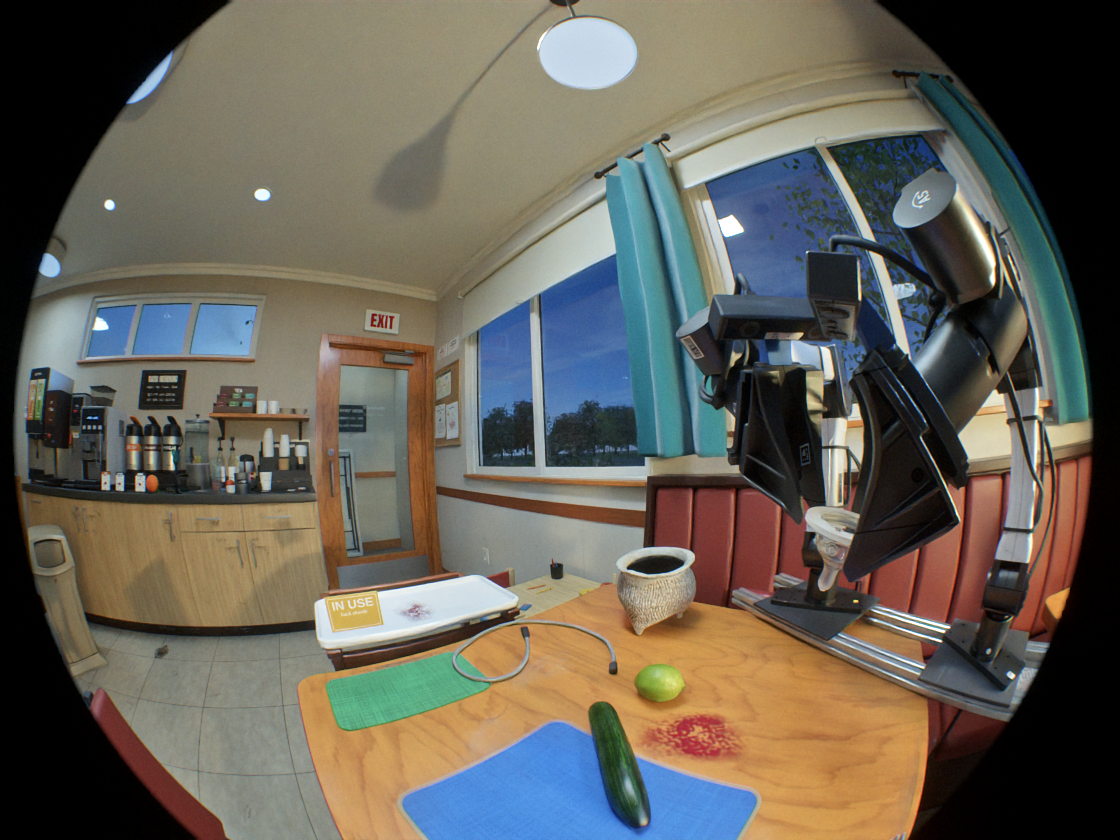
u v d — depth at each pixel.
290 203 1.293
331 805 0.124
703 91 0.849
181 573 0.954
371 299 2.513
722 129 0.876
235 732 0.482
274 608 1.356
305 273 2.060
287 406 2.029
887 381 0.103
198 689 0.568
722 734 0.254
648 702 0.350
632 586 0.559
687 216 1.125
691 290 0.991
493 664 0.470
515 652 0.511
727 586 0.923
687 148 1.020
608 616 0.638
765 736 0.225
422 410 2.865
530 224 1.896
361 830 0.107
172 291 1.236
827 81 0.458
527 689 0.402
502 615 0.770
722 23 0.425
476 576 0.934
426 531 2.823
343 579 2.256
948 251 0.059
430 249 2.201
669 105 0.982
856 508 0.175
